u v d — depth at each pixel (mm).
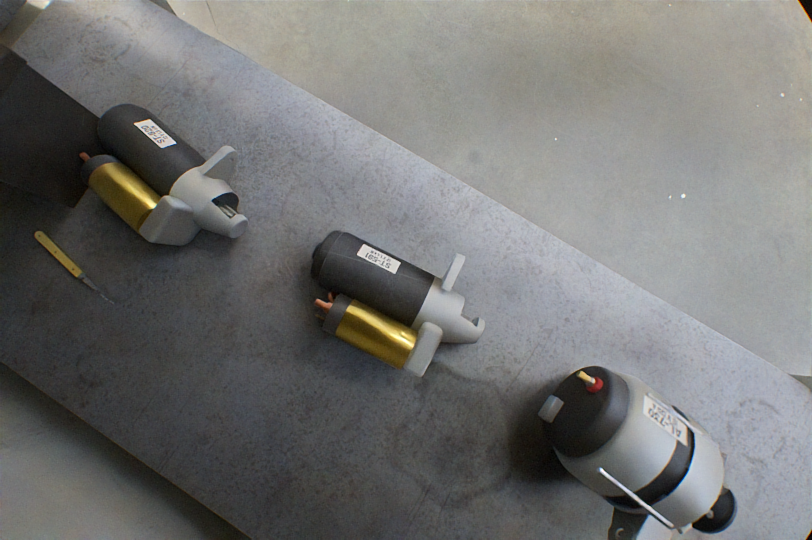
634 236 703
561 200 713
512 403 461
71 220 492
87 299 476
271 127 516
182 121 516
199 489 442
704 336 476
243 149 510
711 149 733
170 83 525
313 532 435
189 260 485
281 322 474
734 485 448
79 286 478
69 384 459
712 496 327
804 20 788
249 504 440
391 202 500
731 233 706
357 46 761
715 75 760
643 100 749
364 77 750
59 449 460
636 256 697
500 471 448
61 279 480
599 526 440
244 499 440
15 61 357
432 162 723
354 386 462
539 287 484
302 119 518
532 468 449
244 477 444
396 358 386
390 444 452
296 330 472
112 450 511
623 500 357
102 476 461
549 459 451
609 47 767
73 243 487
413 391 462
